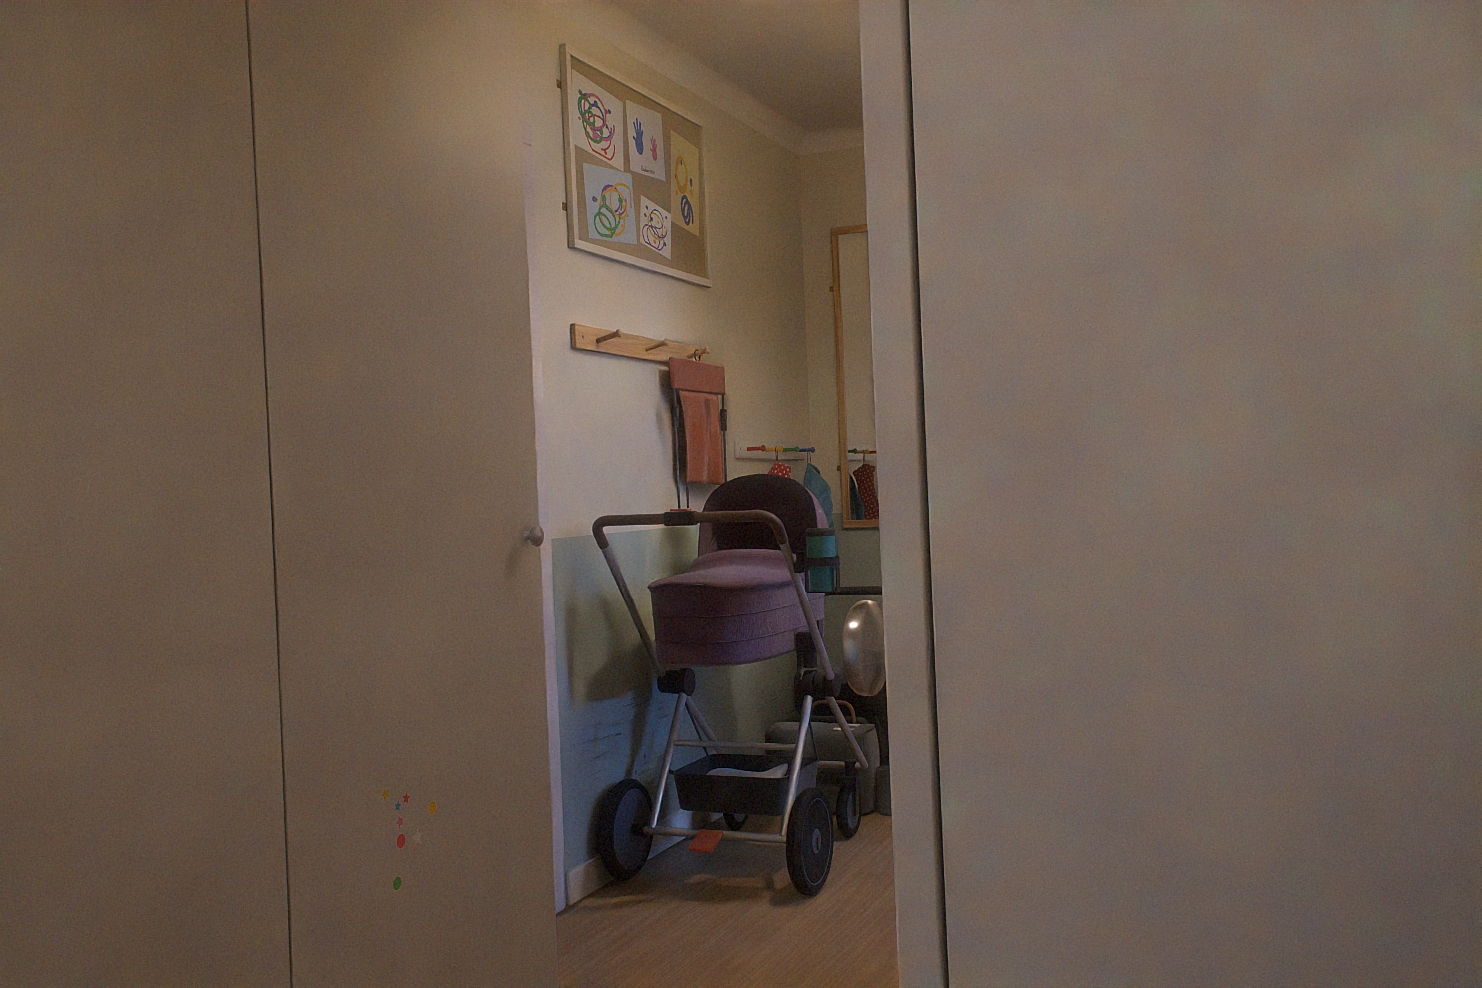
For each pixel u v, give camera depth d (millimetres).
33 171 1577
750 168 5021
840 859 3970
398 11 2213
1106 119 474
